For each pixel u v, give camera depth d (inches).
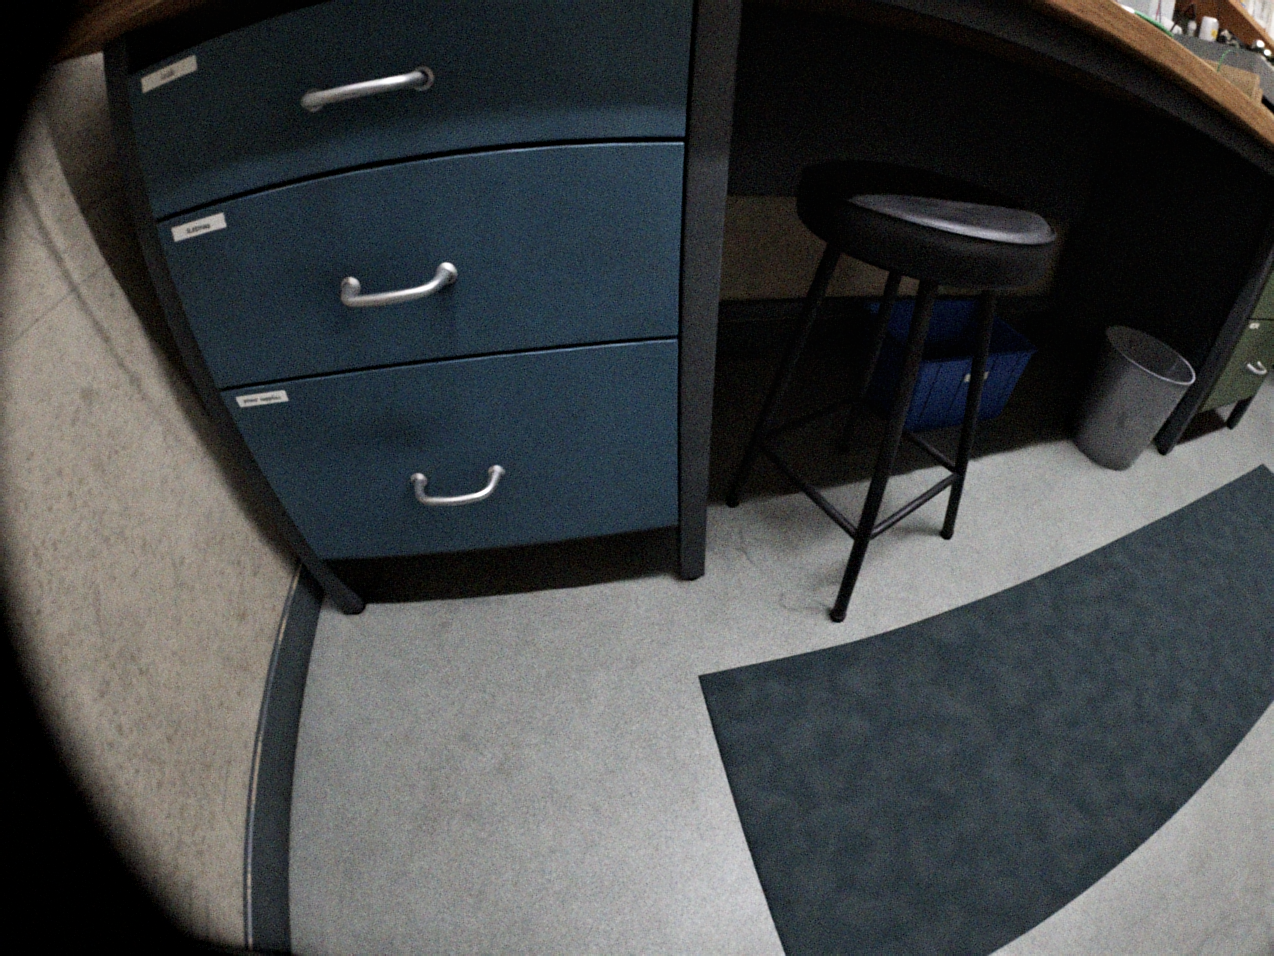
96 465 9.30
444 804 18.47
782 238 49.32
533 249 16.88
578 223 16.86
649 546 34.32
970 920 15.93
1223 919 12.04
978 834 19.78
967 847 19.24
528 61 13.06
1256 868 13.85
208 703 12.76
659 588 31.73
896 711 25.91
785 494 39.58
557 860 17.64
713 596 31.71
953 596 32.91
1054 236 20.80
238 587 17.82
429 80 12.17
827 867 18.69
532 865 17.14
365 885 13.52
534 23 12.39
